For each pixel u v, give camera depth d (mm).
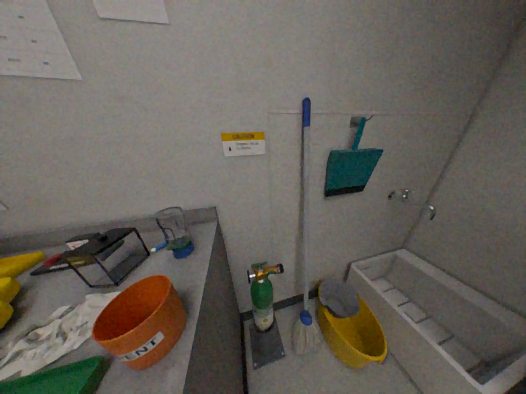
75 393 155
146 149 401
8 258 351
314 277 917
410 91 545
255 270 551
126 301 191
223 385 312
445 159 769
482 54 561
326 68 436
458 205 767
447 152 750
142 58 327
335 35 407
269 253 714
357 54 443
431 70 532
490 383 460
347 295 817
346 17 396
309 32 388
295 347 753
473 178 707
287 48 390
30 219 397
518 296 631
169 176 446
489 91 633
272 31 367
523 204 591
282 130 476
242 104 417
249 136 455
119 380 165
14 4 258
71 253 249
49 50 288
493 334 637
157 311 163
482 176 680
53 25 277
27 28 271
